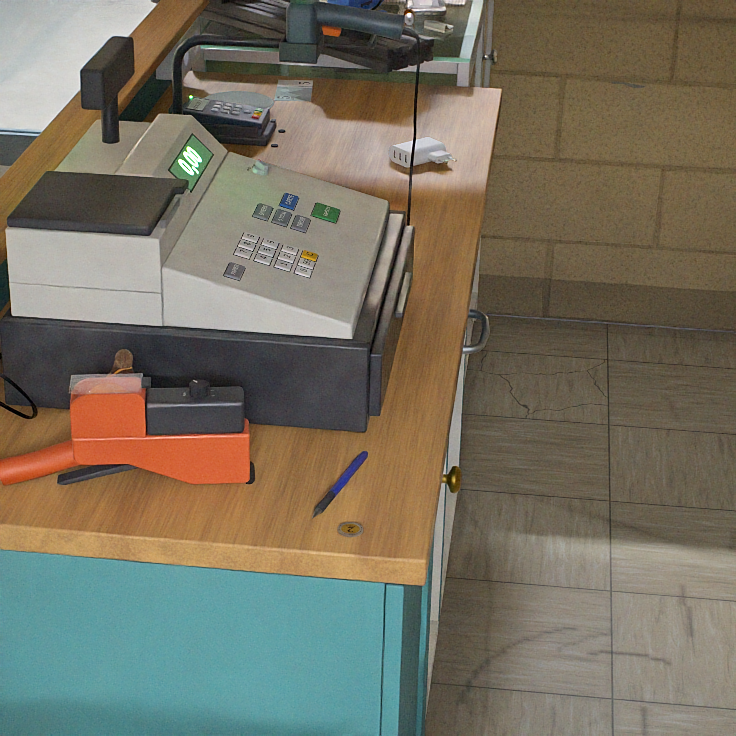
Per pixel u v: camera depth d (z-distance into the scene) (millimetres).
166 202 1894
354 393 1863
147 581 1713
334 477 1804
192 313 1860
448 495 3345
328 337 1855
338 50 2997
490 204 4208
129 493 1765
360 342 1851
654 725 2876
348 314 1865
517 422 3828
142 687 1773
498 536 3400
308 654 1730
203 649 1742
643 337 4241
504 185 4182
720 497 3555
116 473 1801
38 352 1886
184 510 1738
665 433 3799
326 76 4112
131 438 1745
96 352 1878
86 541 1701
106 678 1773
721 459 3699
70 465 1759
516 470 3636
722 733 2861
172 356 1869
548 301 4305
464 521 3447
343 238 2038
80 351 1880
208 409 1737
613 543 3386
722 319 4270
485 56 3529
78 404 1721
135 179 1949
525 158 4149
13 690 1795
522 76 4057
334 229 2053
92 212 1855
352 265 1978
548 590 3233
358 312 1898
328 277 1932
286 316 1849
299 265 1936
